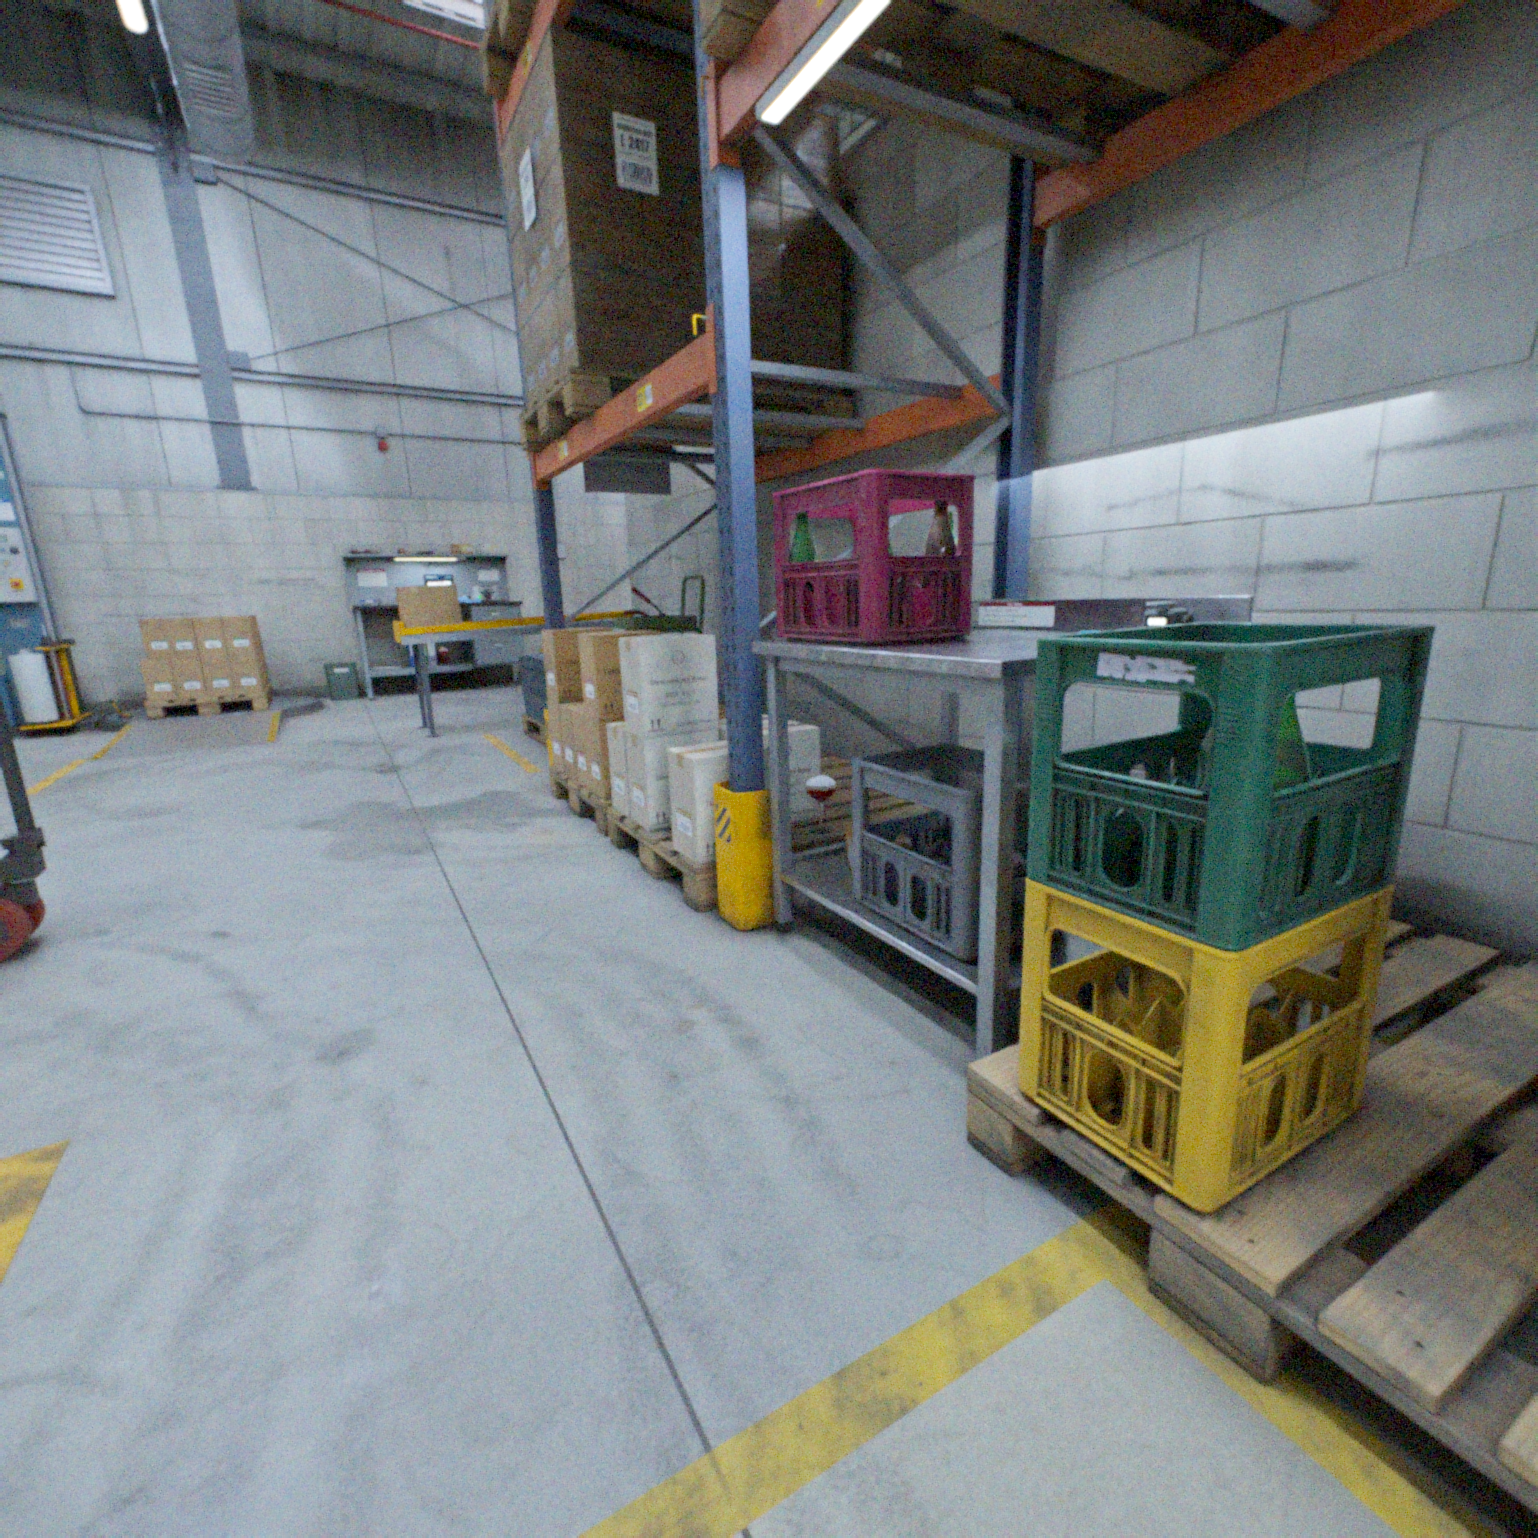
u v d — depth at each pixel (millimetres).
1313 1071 1099
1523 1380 794
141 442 6978
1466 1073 1227
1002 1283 1045
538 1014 1753
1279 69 1663
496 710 6660
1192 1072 938
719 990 1828
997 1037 1445
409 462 8011
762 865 2117
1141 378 2172
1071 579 2455
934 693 3084
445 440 8137
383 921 2301
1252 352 1921
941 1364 942
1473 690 1643
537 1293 1055
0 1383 975
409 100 7494
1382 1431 863
